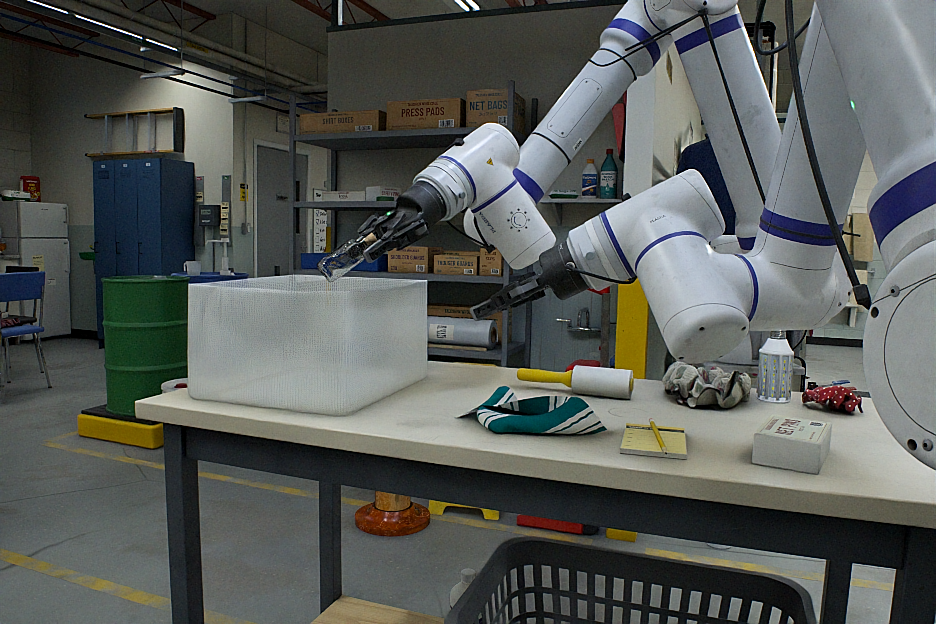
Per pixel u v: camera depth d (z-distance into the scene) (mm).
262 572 2290
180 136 6503
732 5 1223
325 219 7925
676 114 3489
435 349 3604
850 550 799
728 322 780
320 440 997
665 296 823
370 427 1002
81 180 7083
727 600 1280
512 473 898
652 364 2882
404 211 1143
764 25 3985
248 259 6682
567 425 967
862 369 6354
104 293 3657
